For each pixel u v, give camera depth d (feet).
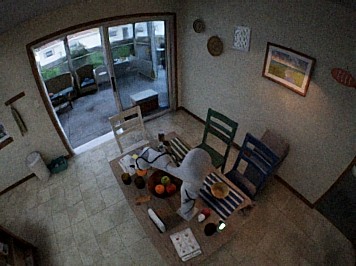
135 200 3.792
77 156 8.278
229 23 5.588
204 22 6.625
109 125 10.579
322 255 3.487
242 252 4.524
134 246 4.833
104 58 16.214
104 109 12.401
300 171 5.566
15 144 5.353
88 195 6.381
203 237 3.061
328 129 3.945
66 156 7.987
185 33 8.089
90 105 13.197
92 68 15.575
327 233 4.146
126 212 5.905
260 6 4.042
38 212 5.218
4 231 2.442
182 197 2.835
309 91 4.160
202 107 9.890
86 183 6.885
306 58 3.705
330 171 4.213
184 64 9.503
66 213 5.514
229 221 3.312
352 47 2.080
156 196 3.684
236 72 6.661
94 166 7.744
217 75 7.721
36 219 4.909
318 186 4.850
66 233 4.796
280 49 4.386
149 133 9.794
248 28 4.975
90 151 8.612
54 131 6.835
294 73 4.372
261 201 6.084
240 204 3.631
